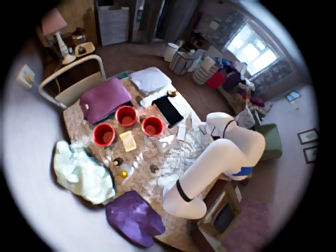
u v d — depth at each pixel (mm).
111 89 409
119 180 363
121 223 227
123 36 1414
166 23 1545
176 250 264
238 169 133
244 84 1300
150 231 251
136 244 187
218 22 1058
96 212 216
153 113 529
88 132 384
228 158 130
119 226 210
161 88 593
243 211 395
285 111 599
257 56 965
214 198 381
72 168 191
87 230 108
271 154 473
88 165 252
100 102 379
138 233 219
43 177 102
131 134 441
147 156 443
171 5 949
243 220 311
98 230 141
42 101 204
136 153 430
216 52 1830
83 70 382
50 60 212
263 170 578
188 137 551
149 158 443
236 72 1282
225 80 1481
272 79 900
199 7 957
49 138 208
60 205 100
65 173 159
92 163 275
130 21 1104
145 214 296
